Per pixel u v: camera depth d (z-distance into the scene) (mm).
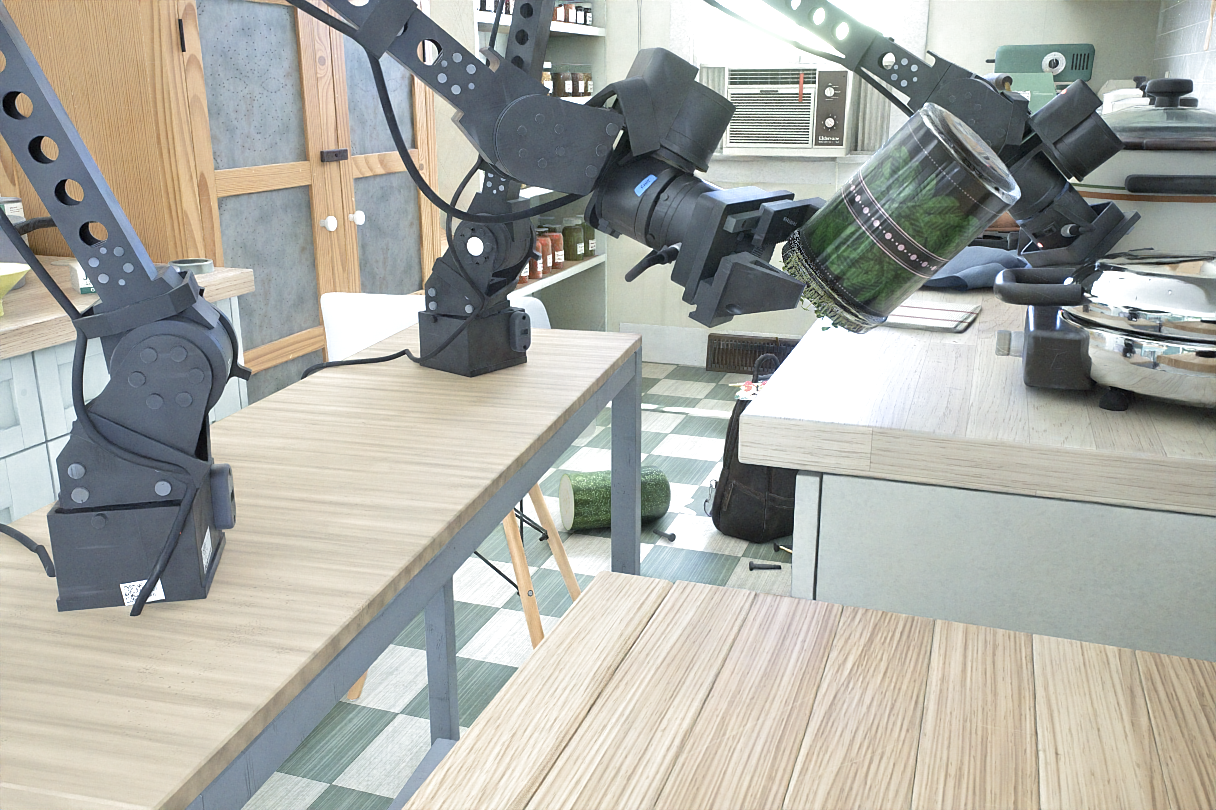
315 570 758
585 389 1209
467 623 2427
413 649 2317
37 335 1509
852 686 458
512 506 992
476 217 746
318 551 788
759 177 4341
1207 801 387
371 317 1846
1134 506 743
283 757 624
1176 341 774
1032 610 785
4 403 1526
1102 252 989
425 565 808
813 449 807
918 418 807
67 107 2028
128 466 687
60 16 1979
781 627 508
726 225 683
